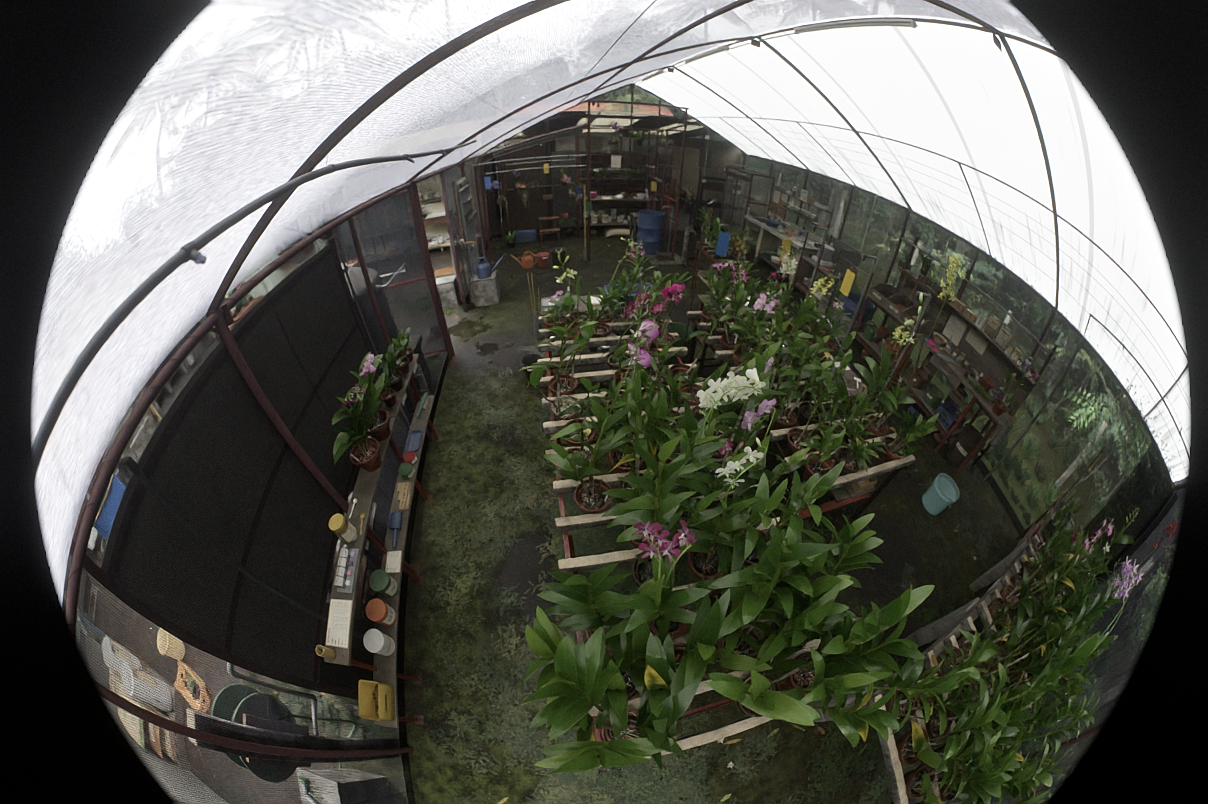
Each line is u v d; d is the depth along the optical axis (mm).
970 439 2406
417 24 262
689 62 2823
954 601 1691
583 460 1405
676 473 878
